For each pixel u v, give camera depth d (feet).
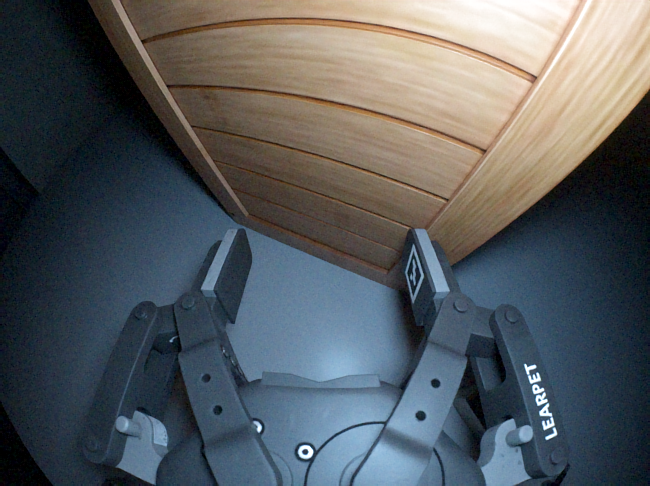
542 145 0.174
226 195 0.634
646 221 0.854
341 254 0.649
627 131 1.154
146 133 1.152
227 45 0.240
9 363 0.436
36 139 0.941
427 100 0.217
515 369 0.182
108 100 1.520
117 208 0.862
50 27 0.602
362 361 0.592
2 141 0.637
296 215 0.587
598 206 0.885
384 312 0.658
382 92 0.233
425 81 0.200
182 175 0.940
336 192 0.435
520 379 0.173
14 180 0.980
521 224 0.809
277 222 0.677
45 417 0.382
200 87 0.332
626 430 0.322
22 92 0.660
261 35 0.216
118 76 1.241
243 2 0.180
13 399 0.358
